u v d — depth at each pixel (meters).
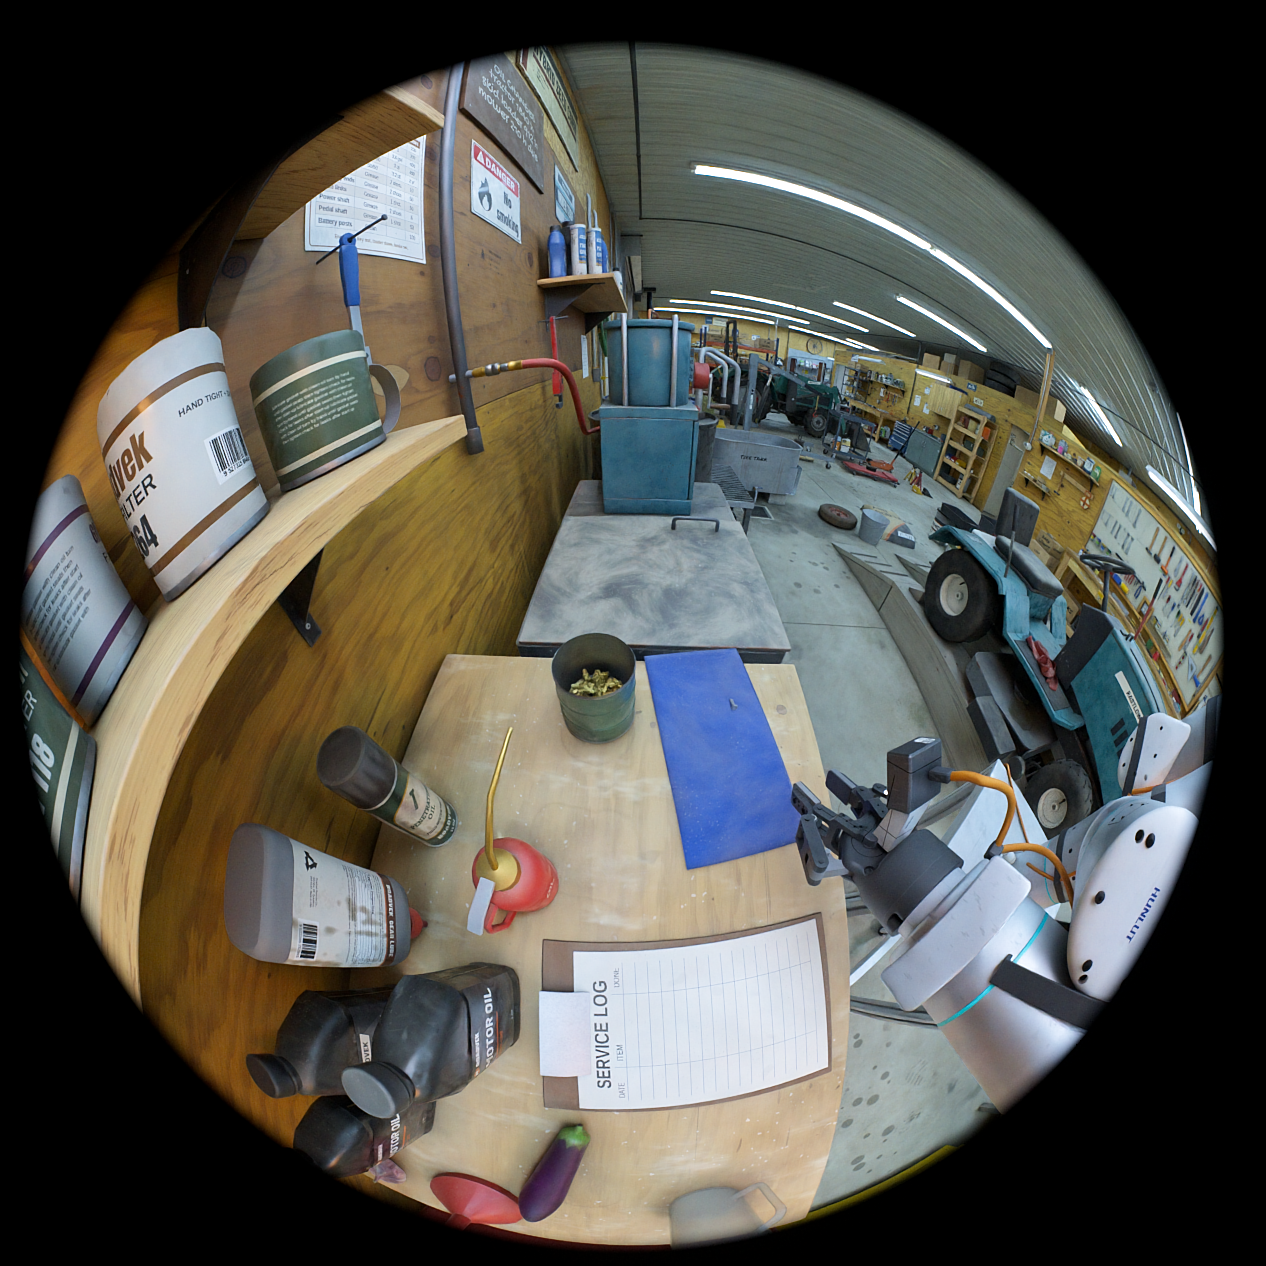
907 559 2.346
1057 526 1.730
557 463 1.313
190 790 0.108
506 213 0.373
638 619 0.661
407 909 0.232
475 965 0.237
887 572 1.876
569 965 0.263
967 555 1.135
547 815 0.389
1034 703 0.858
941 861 0.133
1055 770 0.539
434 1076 0.074
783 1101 0.113
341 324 0.195
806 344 10.124
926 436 4.800
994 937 0.061
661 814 0.389
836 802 1.163
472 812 0.387
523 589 1.025
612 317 2.716
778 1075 0.143
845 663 1.658
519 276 0.589
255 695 0.201
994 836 0.322
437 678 0.534
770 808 0.381
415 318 0.315
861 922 0.810
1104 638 0.403
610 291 0.917
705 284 5.219
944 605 1.369
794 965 0.243
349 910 0.157
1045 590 0.807
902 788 0.164
